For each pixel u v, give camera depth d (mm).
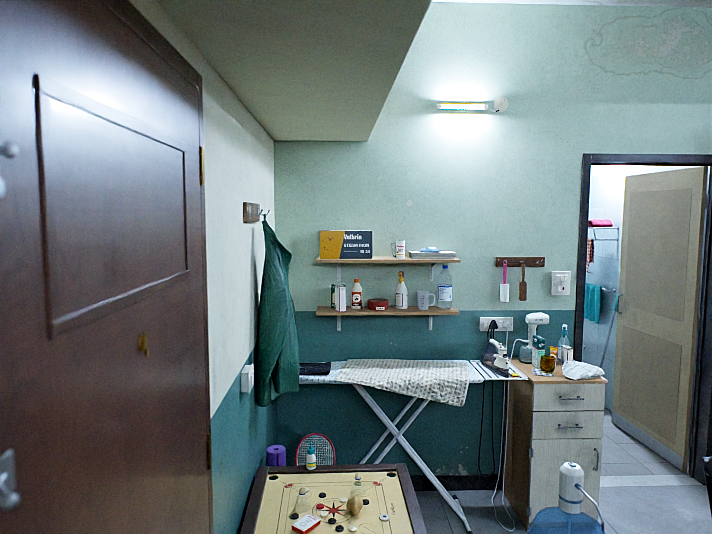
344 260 2853
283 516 1905
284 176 2982
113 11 810
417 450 3179
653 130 3044
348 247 2888
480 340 3126
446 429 3173
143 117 935
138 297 899
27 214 581
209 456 1404
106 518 782
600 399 2716
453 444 3185
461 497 3126
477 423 3178
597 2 2921
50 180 620
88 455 725
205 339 1385
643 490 3213
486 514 2950
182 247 1175
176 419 1130
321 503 1977
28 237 583
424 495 3147
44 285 615
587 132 3029
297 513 1925
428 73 2958
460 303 3099
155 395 997
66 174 666
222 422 1604
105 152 780
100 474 762
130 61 875
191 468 1248
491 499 3106
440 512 2969
